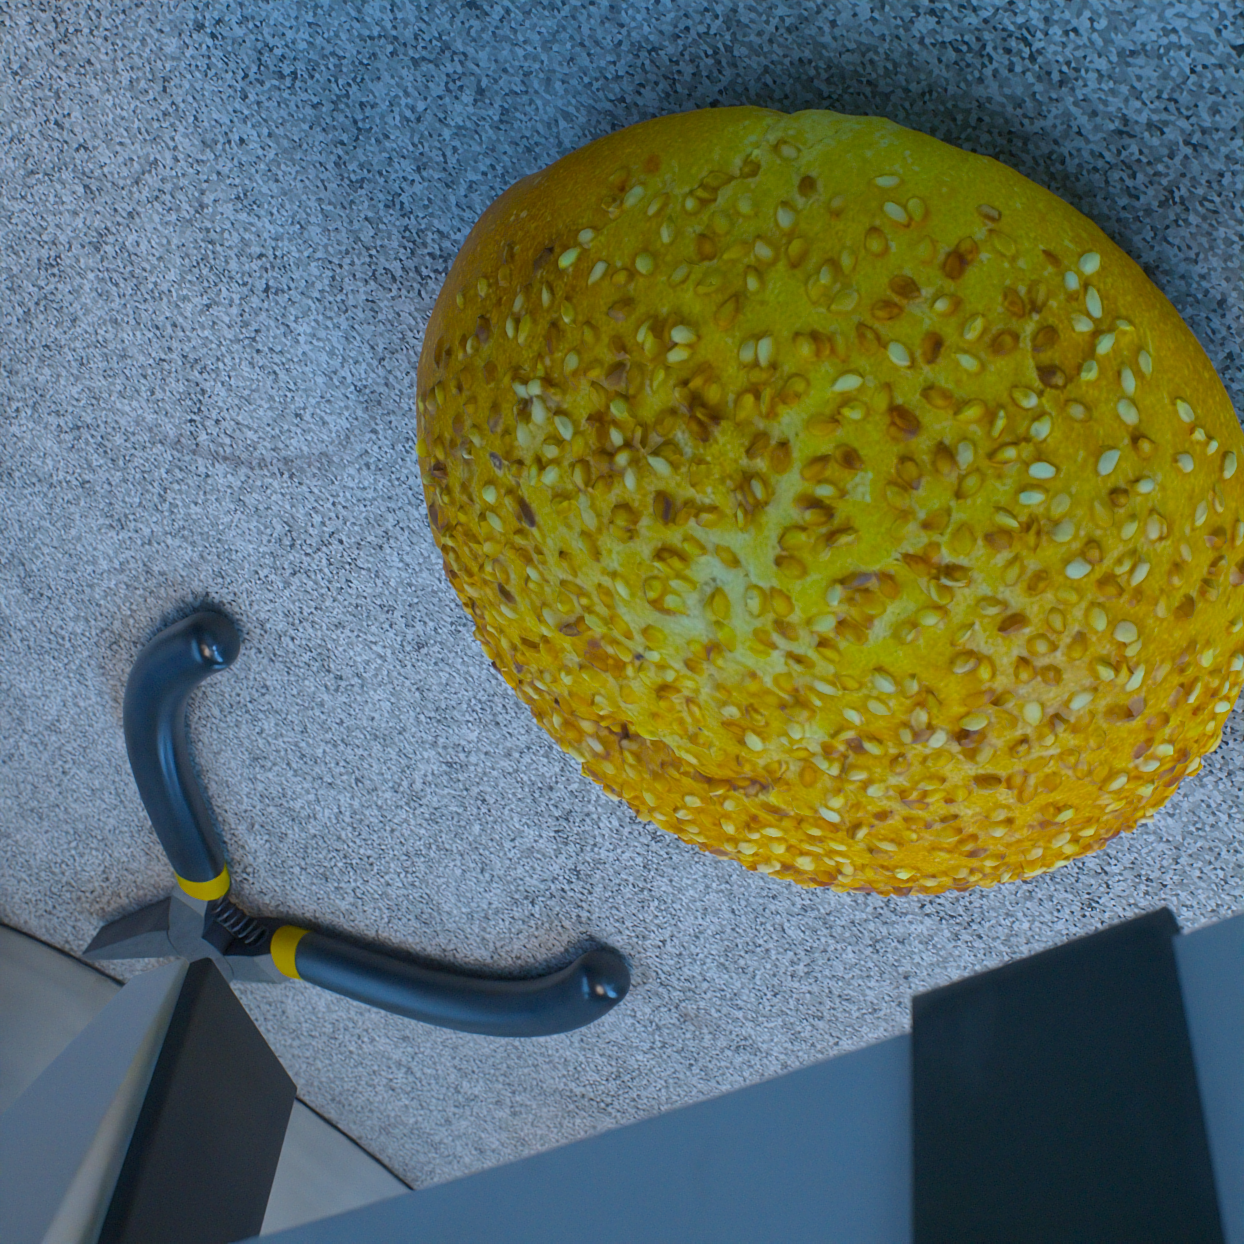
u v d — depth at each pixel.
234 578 0.277
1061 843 0.179
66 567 0.298
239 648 0.283
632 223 0.166
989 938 0.250
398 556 0.254
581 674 0.181
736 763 0.179
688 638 0.170
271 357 0.239
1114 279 0.161
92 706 0.325
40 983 0.404
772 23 0.173
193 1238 0.145
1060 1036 0.079
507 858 0.293
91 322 0.252
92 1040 0.156
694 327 0.161
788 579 0.162
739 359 0.159
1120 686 0.166
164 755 0.308
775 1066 0.297
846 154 0.162
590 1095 0.334
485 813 0.287
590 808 0.273
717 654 0.169
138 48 0.213
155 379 0.254
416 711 0.277
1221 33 0.152
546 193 0.176
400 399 0.233
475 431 0.177
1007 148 0.170
